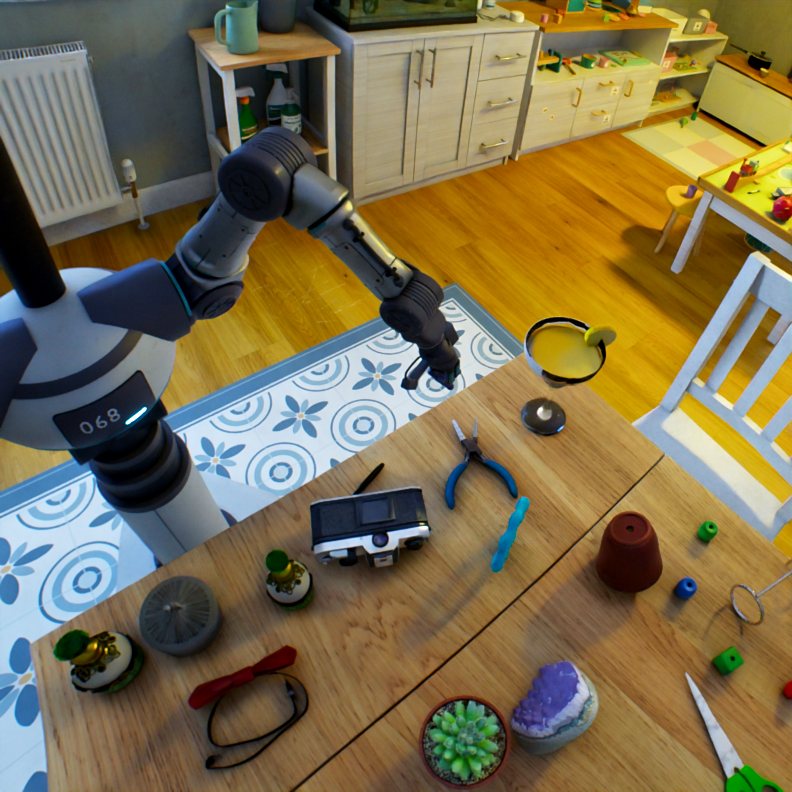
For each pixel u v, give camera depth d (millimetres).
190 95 1830
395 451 742
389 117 2148
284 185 524
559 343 775
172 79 1742
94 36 1451
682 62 4185
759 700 587
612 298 2288
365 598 579
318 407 1541
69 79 1370
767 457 1157
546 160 3071
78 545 1025
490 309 2056
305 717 461
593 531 727
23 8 1259
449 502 696
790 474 1115
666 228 2553
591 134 3459
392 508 624
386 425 1563
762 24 4202
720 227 2986
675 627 645
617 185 3053
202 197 2085
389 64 2000
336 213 557
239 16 1532
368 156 2181
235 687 442
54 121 1400
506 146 2806
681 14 3706
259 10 1741
